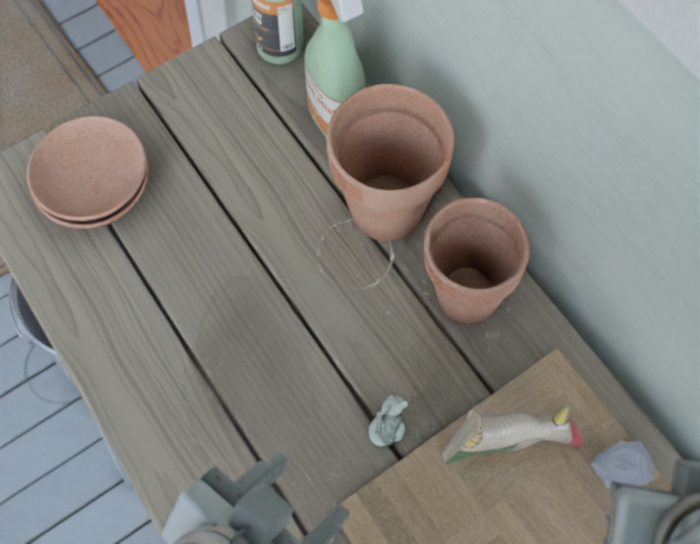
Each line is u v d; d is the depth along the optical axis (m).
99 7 2.373
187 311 1.096
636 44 0.834
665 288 0.964
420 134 1.112
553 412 1.039
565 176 1.021
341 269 1.119
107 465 1.867
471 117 1.122
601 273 1.042
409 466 1.013
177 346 1.077
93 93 2.251
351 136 1.107
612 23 0.847
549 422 0.984
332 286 1.110
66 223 1.122
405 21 1.151
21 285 1.112
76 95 2.248
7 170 1.180
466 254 1.098
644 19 0.784
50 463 1.869
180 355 1.073
